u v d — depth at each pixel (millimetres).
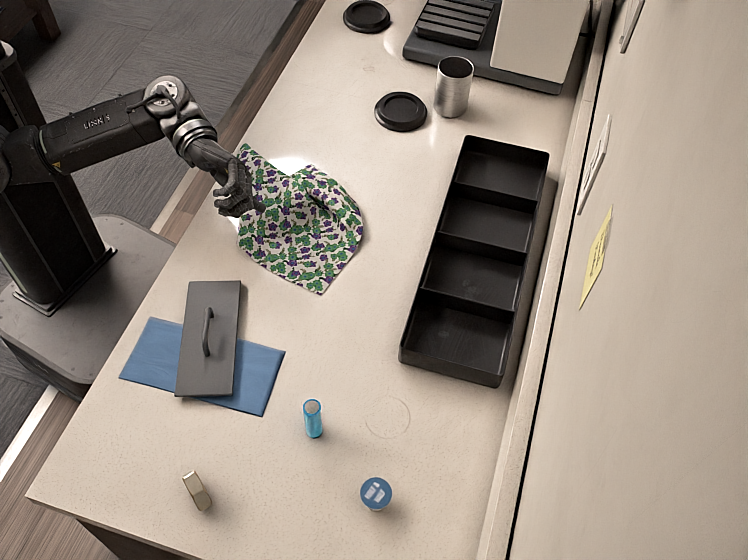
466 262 1033
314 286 1004
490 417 895
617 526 357
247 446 865
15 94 1357
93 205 2254
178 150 1001
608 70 1057
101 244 1791
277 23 2833
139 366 922
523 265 1028
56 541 1653
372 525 814
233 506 822
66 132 1014
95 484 833
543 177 1102
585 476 462
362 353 945
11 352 1940
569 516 478
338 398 905
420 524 816
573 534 451
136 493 828
